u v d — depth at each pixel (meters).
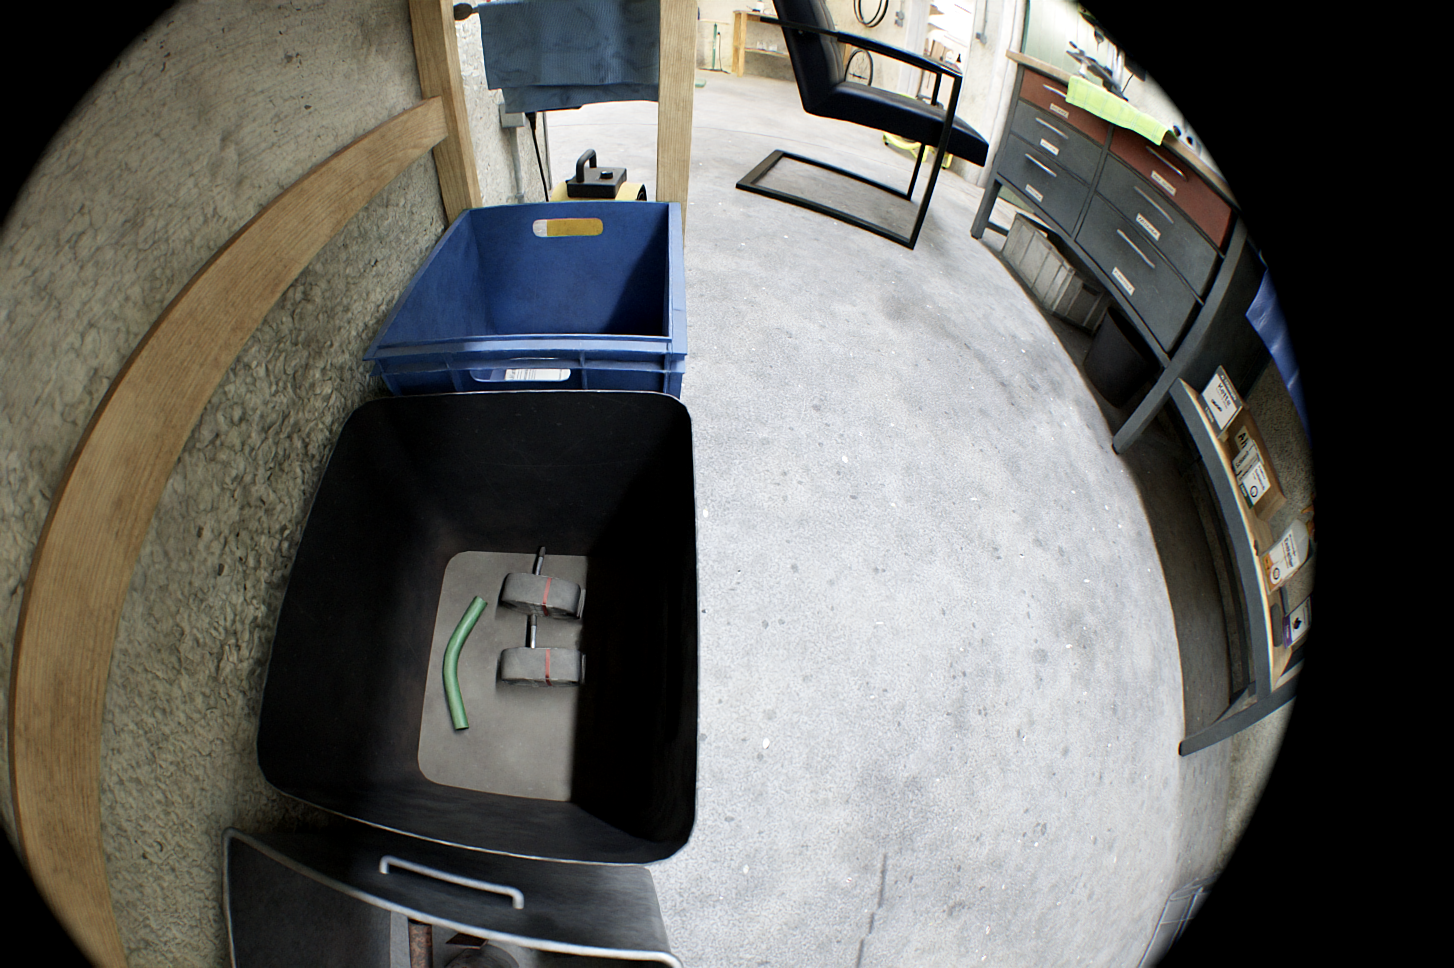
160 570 0.210
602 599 0.599
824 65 0.759
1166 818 0.296
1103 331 0.763
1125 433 0.687
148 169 0.109
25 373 0.072
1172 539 0.616
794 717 0.524
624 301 0.717
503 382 0.466
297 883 0.251
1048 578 0.593
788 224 1.099
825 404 0.758
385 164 0.358
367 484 0.439
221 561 0.277
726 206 1.140
